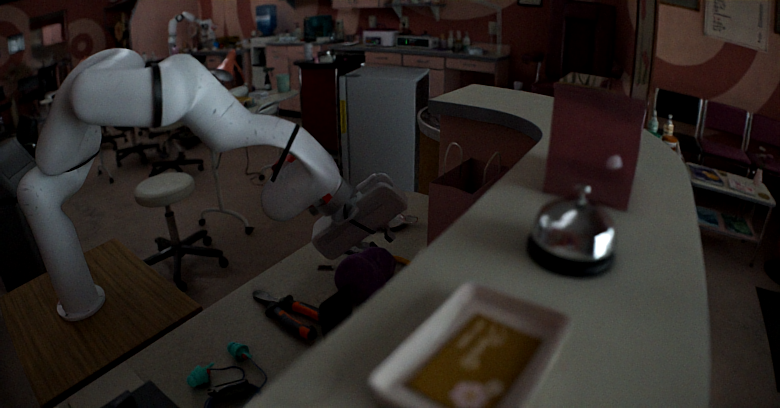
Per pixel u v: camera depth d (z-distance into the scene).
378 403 0.232
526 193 0.498
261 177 3.292
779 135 2.505
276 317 0.724
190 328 0.704
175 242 2.126
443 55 3.743
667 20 2.857
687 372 0.231
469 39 3.860
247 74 5.201
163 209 2.847
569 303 0.313
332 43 4.543
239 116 0.621
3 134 5.357
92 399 0.467
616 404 0.219
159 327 0.722
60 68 7.805
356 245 0.868
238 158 3.784
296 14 4.914
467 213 0.453
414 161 2.617
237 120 0.617
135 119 0.517
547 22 3.462
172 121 0.536
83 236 2.460
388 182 0.806
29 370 0.555
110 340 0.671
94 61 0.568
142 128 4.578
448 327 0.292
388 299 0.324
